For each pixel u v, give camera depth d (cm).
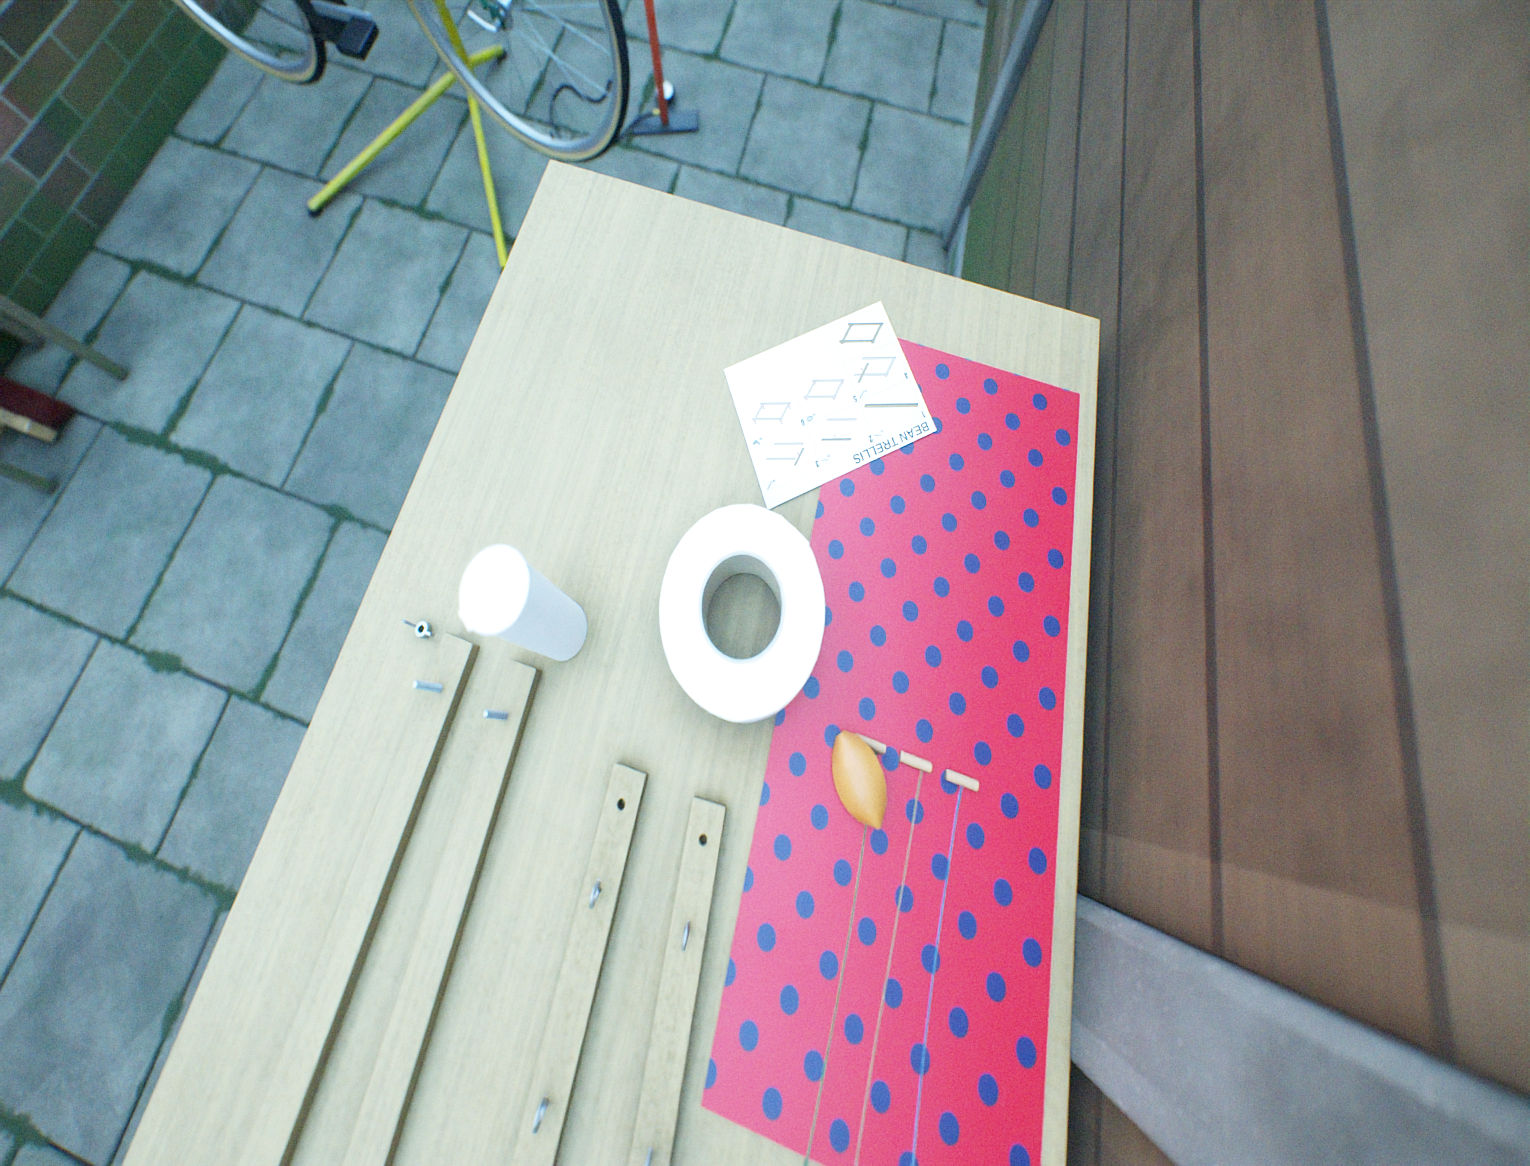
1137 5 68.8
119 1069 107.7
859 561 48.5
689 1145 37.0
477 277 162.2
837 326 55.5
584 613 47.5
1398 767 24.9
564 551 49.1
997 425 52.3
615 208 60.5
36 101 150.2
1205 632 37.6
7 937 114.3
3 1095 106.6
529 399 53.6
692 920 39.6
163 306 160.0
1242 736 33.1
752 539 43.6
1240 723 33.4
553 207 60.6
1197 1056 28.9
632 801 41.9
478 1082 38.1
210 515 141.1
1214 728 35.2
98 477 144.4
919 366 54.2
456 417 53.1
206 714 126.9
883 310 56.0
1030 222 93.5
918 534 49.2
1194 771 36.1
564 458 51.8
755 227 59.6
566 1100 36.6
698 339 55.5
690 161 174.6
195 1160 37.0
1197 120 50.8
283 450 146.3
